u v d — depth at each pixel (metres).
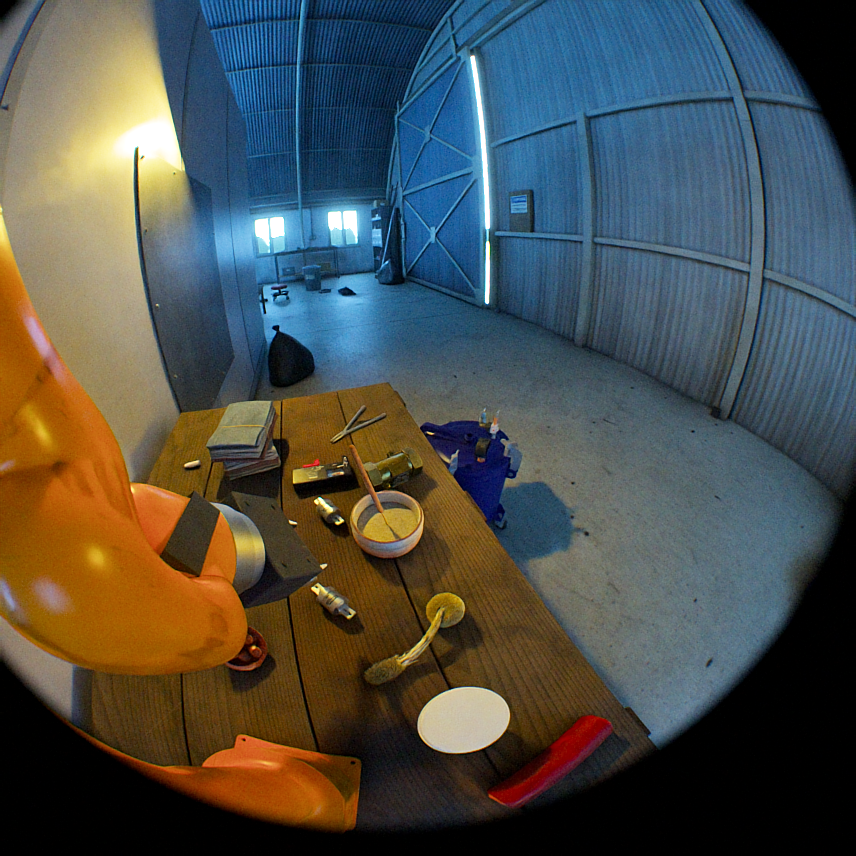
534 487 1.190
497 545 0.361
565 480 1.187
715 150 0.911
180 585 0.070
